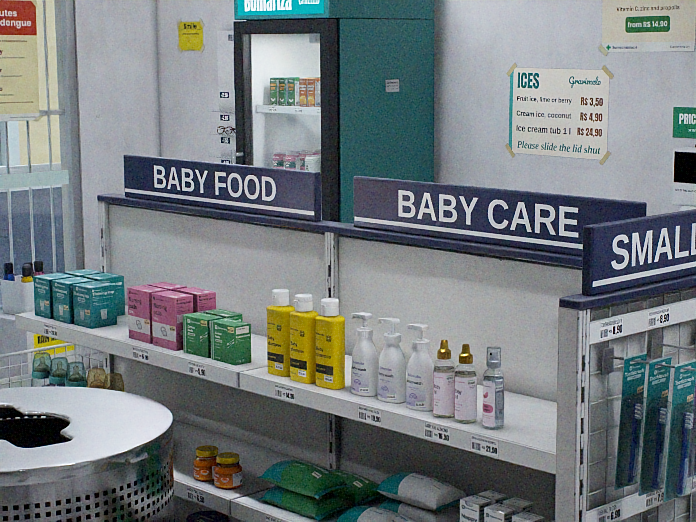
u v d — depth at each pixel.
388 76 5.887
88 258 7.450
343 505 2.880
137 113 7.563
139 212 3.615
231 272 3.368
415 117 6.026
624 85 5.450
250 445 3.367
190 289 3.237
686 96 5.256
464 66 6.031
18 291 6.838
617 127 5.495
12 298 6.873
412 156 6.039
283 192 3.201
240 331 3.002
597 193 5.600
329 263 3.092
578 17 5.571
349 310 3.081
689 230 2.375
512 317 2.744
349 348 3.095
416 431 2.581
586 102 5.587
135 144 7.576
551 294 2.667
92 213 7.436
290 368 2.868
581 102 5.605
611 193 5.551
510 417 2.579
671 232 2.338
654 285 2.303
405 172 6.020
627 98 5.447
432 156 6.125
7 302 6.901
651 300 2.355
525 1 5.753
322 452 3.200
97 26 7.332
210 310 3.165
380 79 5.857
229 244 3.361
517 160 5.877
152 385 3.660
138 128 7.578
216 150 7.332
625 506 2.337
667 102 5.319
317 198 3.128
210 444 3.377
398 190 2.934
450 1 6.047
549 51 5.693
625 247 2.254
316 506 2.835
